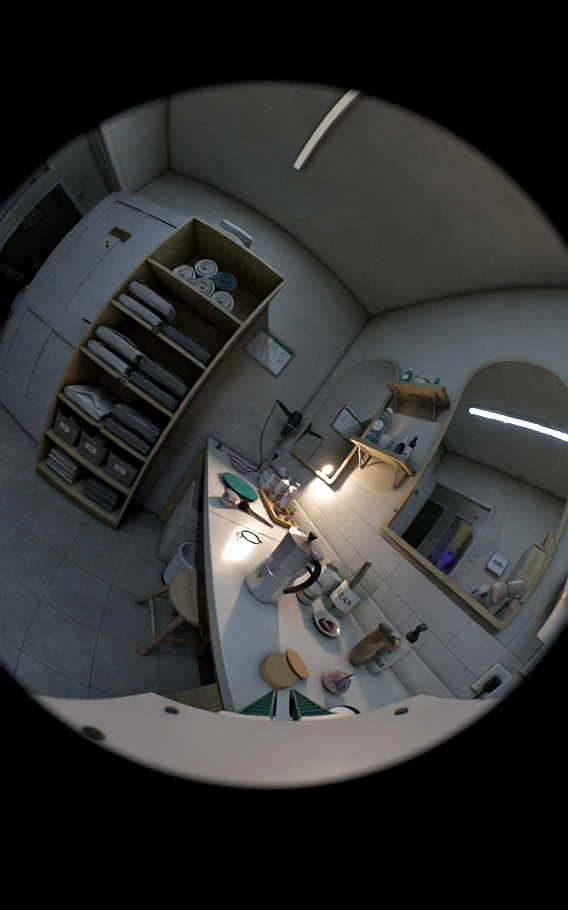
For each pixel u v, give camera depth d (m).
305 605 0.414
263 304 0.948
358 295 1.452
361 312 1.550
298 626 0.327
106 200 0.559
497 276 0.404
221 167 0.641
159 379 0.931
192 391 0.966
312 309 1.432
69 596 0.441
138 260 0.881
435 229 0.486
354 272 1.237
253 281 1.113
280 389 1.526
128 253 0.836
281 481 1.044
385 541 0.559
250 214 1.066
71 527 0.761
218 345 1.310
